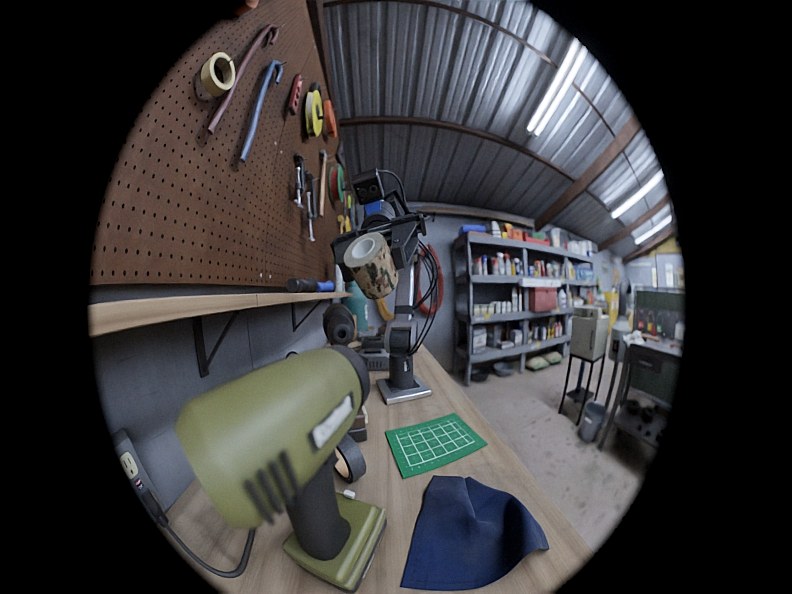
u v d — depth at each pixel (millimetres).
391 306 2874
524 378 2287
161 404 110
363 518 127
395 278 223
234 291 359
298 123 550
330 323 269
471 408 426
